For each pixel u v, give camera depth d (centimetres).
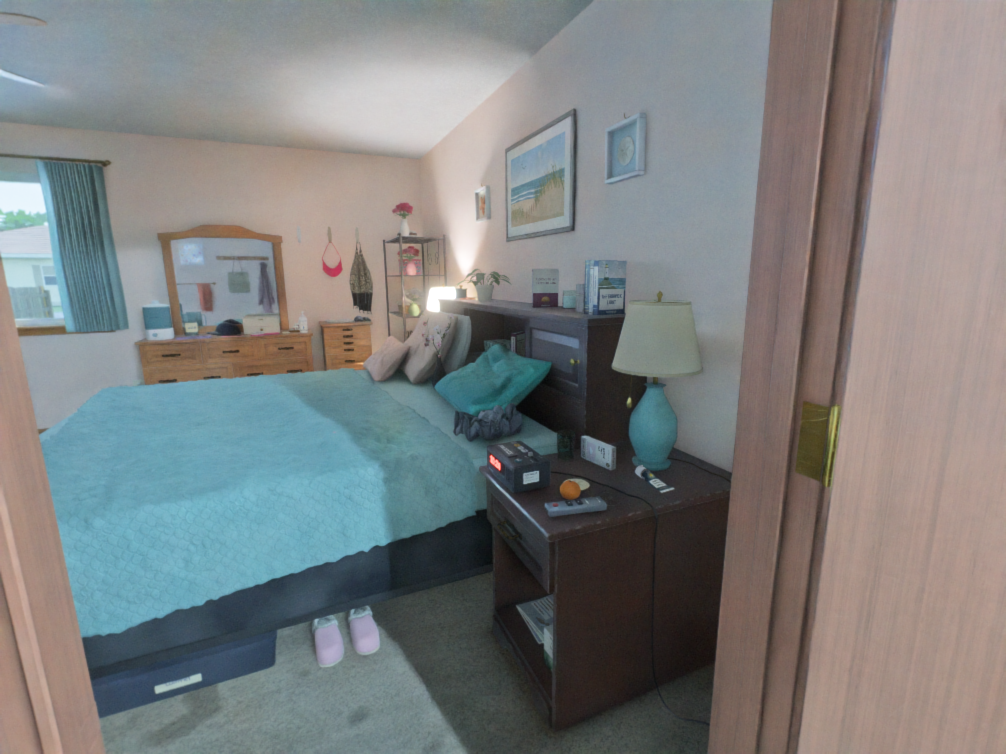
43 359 393.2
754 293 61.5
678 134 170.0
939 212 43.0
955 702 48.1
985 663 46.3
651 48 178.4
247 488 146.8
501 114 301.0
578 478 156.5
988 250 41.6
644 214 189.7
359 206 469.9
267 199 437.5
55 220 371.5
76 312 385.9
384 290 493.5
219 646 155.4
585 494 145.1
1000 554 44.3
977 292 42.4
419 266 454.5
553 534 123.4
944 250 43.2
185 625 144.6
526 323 227.4
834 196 51.6
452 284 422.3
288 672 160.4
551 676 146.9
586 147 221.3
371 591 167.1
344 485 155.8
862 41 47.9
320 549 154.5
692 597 152.4
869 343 47.5
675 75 168.9
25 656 30.7
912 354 45.7
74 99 315.6
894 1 46.0
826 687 55.0
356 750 133.8
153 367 388.0
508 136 294.7
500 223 317.0
